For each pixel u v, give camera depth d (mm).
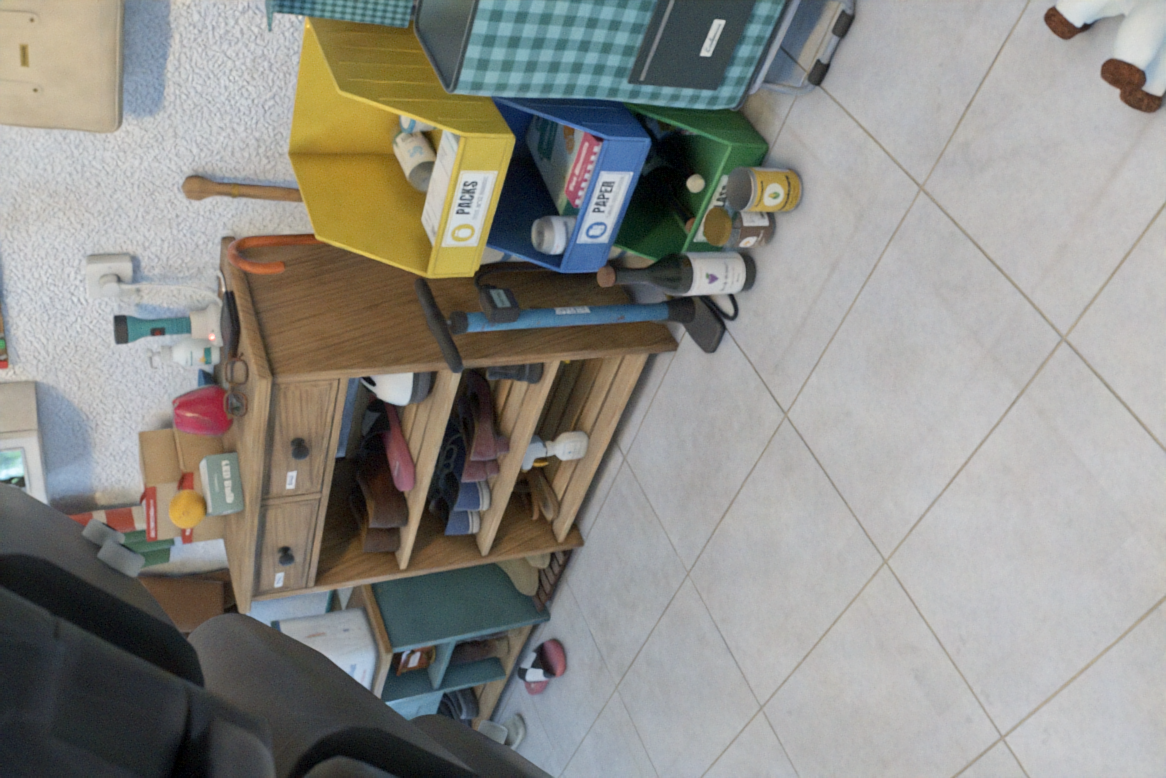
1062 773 1317
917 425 1520
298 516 2004
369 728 54
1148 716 1194
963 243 1409
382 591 2653
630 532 2329
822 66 1600
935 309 1467
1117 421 1213
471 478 2226
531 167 2005
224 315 1807
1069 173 1241
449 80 1410
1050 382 1299
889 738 1623
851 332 1631
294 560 2060
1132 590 1209
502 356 1895
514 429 2172
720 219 1730
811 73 1617
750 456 1901
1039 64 1261
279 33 1654
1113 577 1233
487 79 1380
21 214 1693
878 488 1606
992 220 1359
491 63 1363
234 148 1781
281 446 1832
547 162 1911
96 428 2135
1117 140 1174
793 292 1749
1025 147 1297
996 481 1393
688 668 2157
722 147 1864
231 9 1588
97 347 1979
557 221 1742
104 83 1462
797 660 1824
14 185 1648
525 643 2933
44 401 2021
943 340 1459
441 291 1979
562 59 1406
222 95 1694
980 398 1407
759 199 1663
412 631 2593
